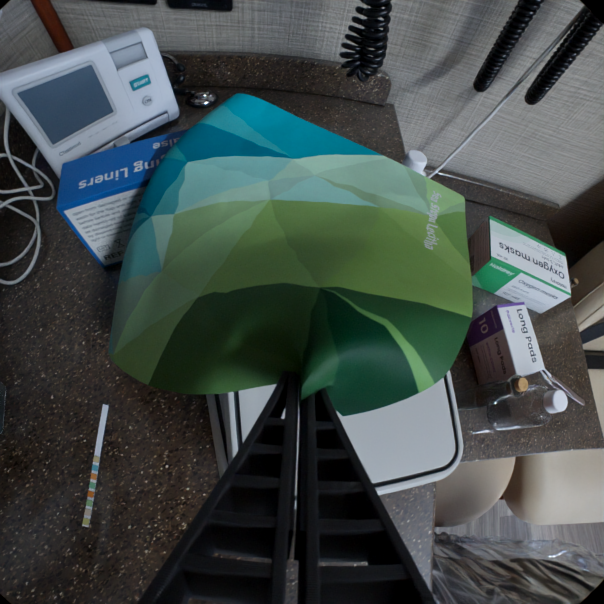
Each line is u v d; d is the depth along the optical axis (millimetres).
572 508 634
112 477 224
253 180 190
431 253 155
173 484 229
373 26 249
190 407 257
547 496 626
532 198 594
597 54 338
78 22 348
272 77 423
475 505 574
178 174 196
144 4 331
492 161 544
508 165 544
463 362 484
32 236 304
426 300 112
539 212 624
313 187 191
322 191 190
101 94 298
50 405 239
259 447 68
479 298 536
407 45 369
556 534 992
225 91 435
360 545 51
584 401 466
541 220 649
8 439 221
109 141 340
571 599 315
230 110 206
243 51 398
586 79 368
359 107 446
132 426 244
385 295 107
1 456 215
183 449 242
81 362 259
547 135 460
